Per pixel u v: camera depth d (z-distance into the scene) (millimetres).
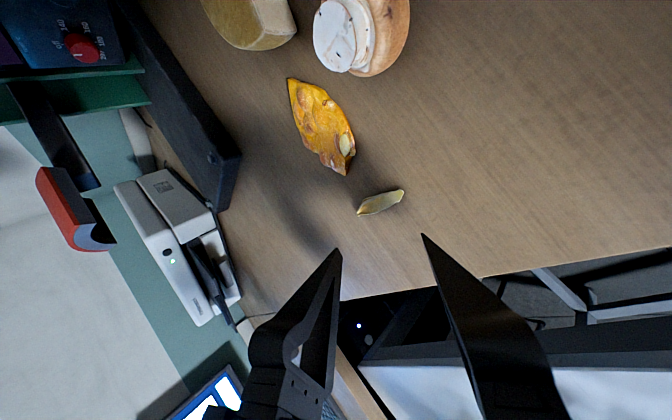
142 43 331
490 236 137
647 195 90
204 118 320
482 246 143
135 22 337
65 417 644
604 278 776
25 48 276
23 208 729
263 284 539
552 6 87
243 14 161
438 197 150
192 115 316
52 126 302
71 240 263
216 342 857
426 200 157
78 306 743
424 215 163
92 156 721
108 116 646
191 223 515
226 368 769
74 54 293
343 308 624
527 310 998
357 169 188
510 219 126
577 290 843
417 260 184
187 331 834
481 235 141
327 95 176
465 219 144
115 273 815
